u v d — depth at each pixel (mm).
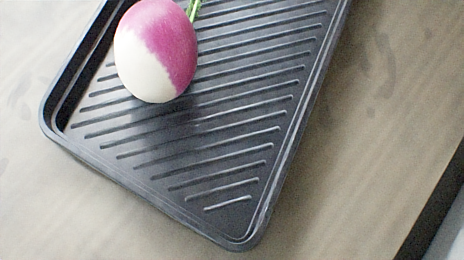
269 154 594
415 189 583
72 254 545
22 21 663
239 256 549
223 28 661
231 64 640
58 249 546
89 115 608
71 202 568
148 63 540
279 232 560
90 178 579
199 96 621
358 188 582
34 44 649
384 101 627
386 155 599
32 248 545
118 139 596
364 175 588
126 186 536
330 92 630
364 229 563
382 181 586
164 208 527
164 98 572
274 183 549
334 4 680
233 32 656
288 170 589
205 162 586
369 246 556
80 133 599
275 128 605
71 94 603
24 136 598
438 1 691
